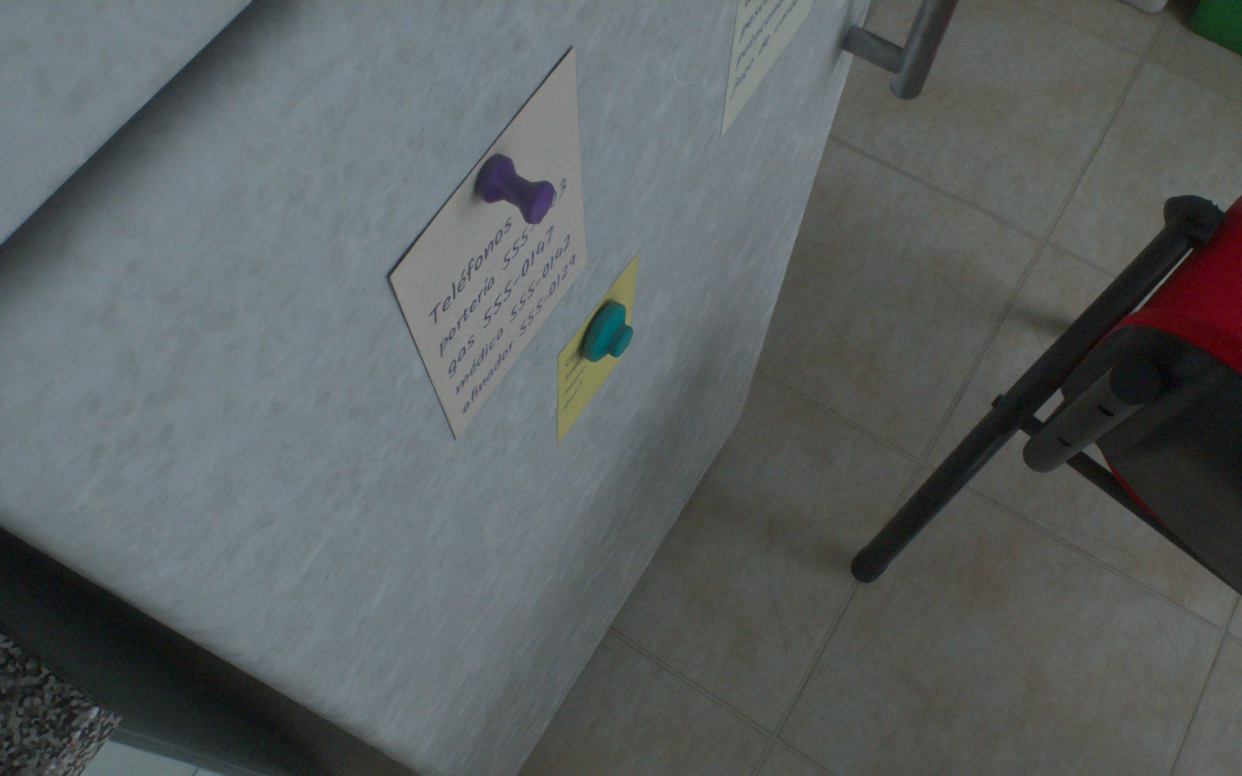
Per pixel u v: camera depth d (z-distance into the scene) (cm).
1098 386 79.5
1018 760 130.4
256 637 36.6
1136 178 167.0
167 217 21.8
